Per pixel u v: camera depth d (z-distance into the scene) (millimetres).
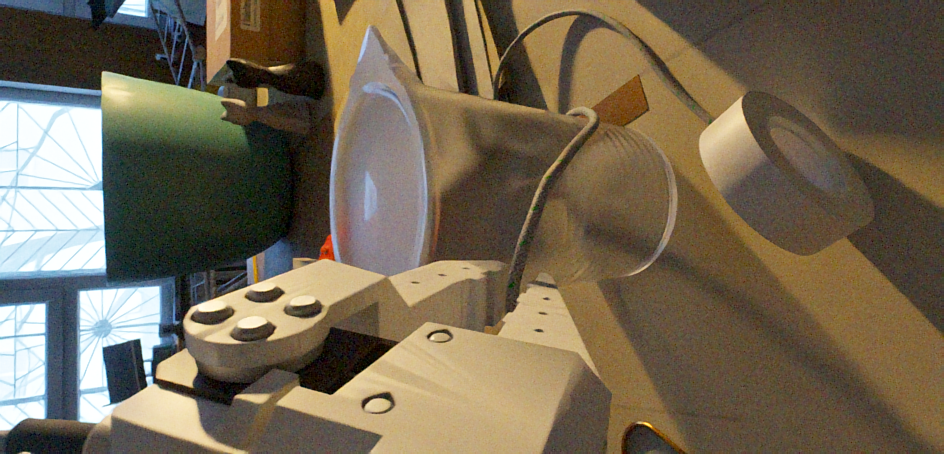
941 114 167
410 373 79
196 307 89
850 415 188
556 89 317
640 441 266
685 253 244
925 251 170
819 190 161
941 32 167
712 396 233
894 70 177
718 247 230
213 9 838
